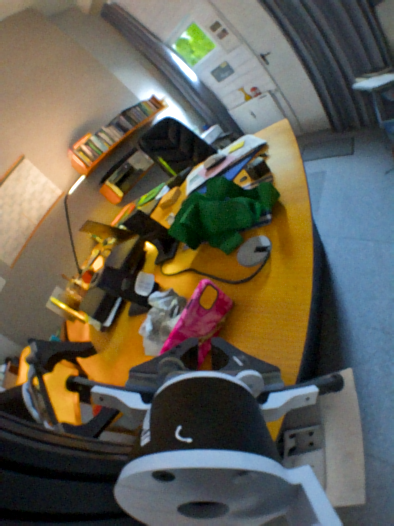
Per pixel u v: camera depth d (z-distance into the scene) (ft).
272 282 0.978
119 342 1.552
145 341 1.186
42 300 4.909
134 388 0.317
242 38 4.118
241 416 0.175
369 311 2.239
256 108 6.524
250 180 1.794
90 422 0.469
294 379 0.619
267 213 1.312
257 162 1.631
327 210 3.902
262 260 1.107
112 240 4.221
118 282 1.499
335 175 4.290
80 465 0.196
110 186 4.924
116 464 0.246
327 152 5.017
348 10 1.434
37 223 4.577
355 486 0.450
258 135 2.541
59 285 5.224
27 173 4.091
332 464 0.659
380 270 2.408
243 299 1.036
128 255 2.024
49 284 5.022
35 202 4.433
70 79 3.973
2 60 2.189
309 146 5.894
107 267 1.531
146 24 4.478
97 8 3.432
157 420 0.176
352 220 3.293
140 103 5.049
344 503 0.401
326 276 3.118
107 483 0.206
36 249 4.668
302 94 5.168
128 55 5.482
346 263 2.955
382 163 3.301
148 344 1.095
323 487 0.557
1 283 4.008
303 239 0.997
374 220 2.903
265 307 0.917
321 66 3.477
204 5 3.204
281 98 5.816
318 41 2.772
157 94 6.809
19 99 3.192
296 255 0.972
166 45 5.626
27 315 4.608
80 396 4.455
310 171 5.090
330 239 3.465
